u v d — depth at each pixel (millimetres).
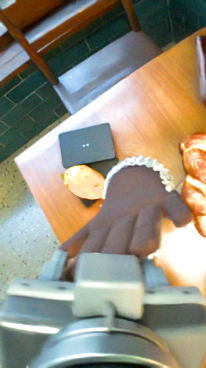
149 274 218
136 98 680
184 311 143
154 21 1297
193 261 575
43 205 683
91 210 652
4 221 1543
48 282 170
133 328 119
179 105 650
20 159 724
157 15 1269
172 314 141
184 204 268
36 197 692
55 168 695
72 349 101
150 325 132
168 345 128
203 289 558
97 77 1051
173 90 661
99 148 652
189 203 547
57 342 118
